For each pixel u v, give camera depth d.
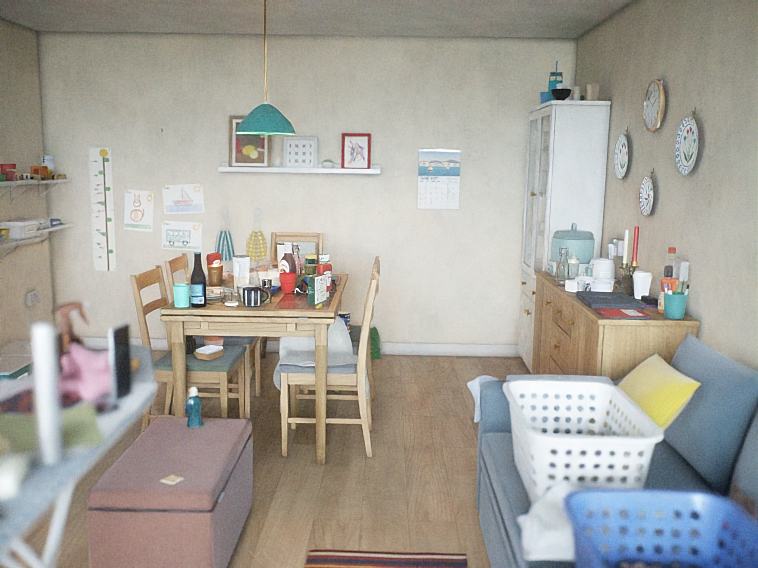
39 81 5.374
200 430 2.918
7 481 1.191
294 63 5.342
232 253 5.551
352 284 5.602
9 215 4.981
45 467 1.314
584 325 3.386
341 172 5.346
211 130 5.429
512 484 2.400
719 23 2.997
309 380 3.637
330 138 5.425
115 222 5.552
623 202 4.182
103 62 5.361
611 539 1.727
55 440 1.315
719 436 2.301
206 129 5.428
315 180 5.478
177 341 3.519
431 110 5.381
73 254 5.597
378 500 3.234
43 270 5.487
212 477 2.489
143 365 1.969
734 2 2.869
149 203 5.524
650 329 3.143
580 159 4.502
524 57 5.310
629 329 3.144
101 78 5.380
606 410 2.553
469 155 5.430
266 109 3.819
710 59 3.075
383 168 5.455
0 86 4.838
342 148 5.401
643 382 2.579
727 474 2.280
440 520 3.062
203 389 4.754
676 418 2.539
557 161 4.506
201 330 3.525
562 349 3.801
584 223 4.566
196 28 5.109
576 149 4.493
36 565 1.519
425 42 5.304
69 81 5.387
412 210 5.503
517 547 2.067
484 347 5.655
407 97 5.369
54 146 5.466
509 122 5.387
